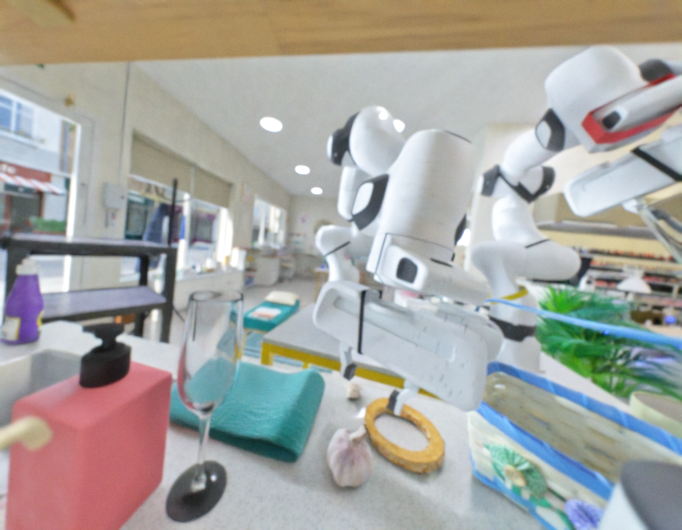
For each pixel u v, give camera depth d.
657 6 0.085
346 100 2.543
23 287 0.444
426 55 1.864
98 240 1.374
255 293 4.559
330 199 7.681
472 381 0.193
